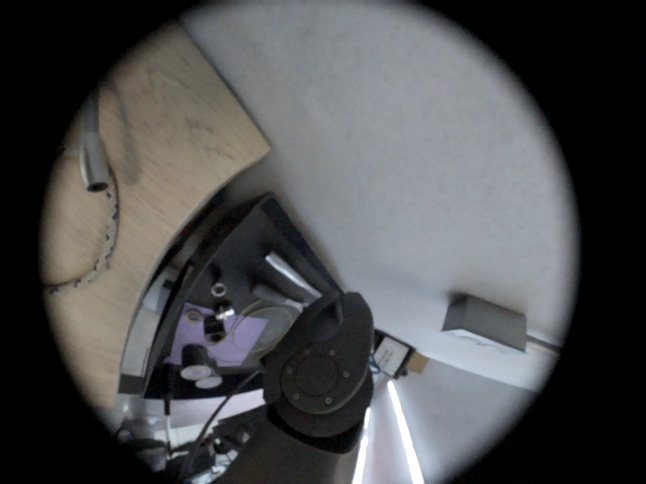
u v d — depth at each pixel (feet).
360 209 0.391
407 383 5.152
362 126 0.168
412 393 3.573
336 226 0.573
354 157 0.249
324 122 0.201
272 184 0.594
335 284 1.028
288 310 0.938
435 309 0.490
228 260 0.527
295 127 0.248
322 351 0.191
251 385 0.636
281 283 0.813
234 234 0.521
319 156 0.306
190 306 0.401
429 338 1.045
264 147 0.312
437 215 0.205
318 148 0.282
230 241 0.514
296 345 0.218
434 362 4.069
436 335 0.783
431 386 2.614
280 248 0.736
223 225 2.138
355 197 0.362
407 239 0.341
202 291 0.449
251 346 0.732
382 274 0.646
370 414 5.249
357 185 0.319
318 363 0.166
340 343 0.200
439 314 0.489
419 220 0.259
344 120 0.175
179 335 0.343
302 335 0.244
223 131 0.204
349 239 0.592
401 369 3.102
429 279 0.382
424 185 0.183
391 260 0.491
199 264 0.370
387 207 0.309
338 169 0.311
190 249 2.011
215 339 0.433
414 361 3.062
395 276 0.565
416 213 0.251
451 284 0.292
